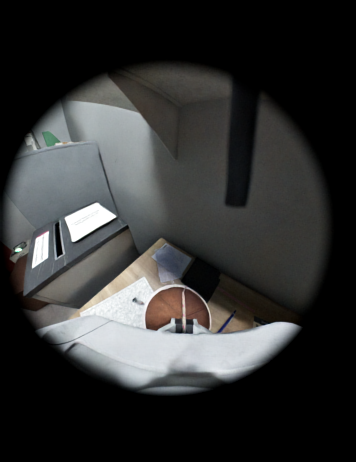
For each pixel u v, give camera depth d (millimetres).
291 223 157
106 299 294
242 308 272
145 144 303
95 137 471
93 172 554
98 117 348
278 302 265
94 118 370
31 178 278
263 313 241
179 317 171
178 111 175
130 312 271
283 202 154
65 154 368
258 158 148
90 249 295
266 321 216
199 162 237
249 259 287
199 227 367
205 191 275
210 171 233
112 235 357
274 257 221
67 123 673
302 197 120
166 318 167
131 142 334
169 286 295
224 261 372
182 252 491
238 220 253
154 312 184
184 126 199
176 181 320
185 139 220
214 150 196
